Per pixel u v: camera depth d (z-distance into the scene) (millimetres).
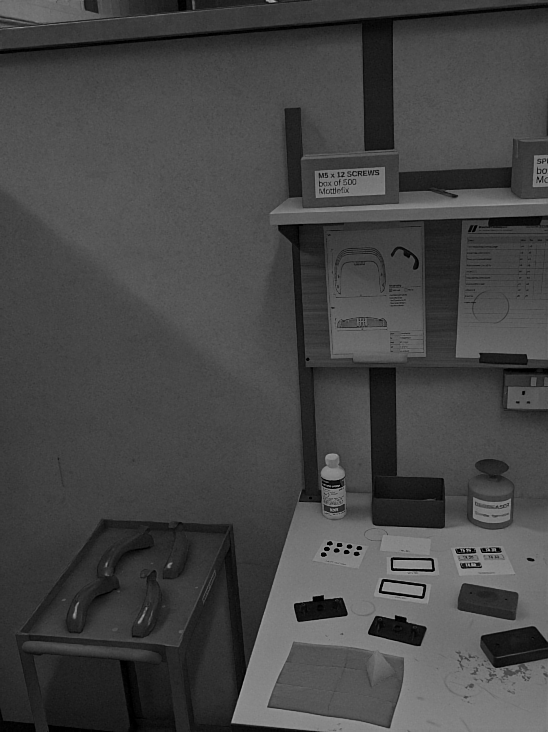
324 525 1697
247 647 2061
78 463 1957
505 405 1649
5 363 1894
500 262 1543
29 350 1869
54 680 2233
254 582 1983
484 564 1518
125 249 1733
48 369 1878
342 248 1592
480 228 1528
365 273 1601
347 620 1383
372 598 1439
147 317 1781
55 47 1605
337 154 1438
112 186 1688
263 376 1779
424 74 1495
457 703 1178
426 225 1547
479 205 1308
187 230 1691
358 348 1662
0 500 2043
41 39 1569
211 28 1502
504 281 1555
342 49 1506
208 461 1884
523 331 1583
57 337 1843
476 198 1395
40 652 1432
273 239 1663
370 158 1371
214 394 1818
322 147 1577
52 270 1784
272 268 1685
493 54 1460
